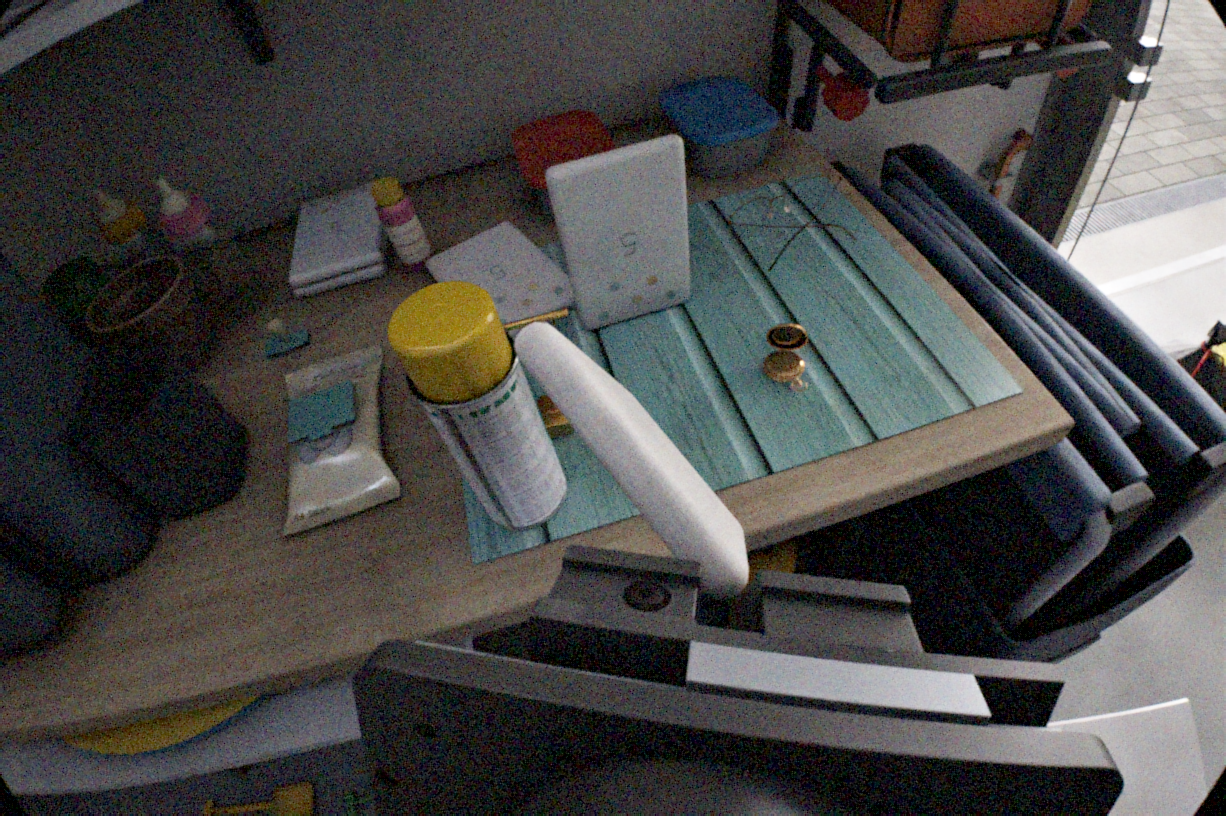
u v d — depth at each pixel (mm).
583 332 584
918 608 859
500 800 83
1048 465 557
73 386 445
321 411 518
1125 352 629
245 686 414
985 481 685
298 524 487
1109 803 65
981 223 804
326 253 678
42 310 435
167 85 644
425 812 88
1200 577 1065
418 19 675
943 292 556
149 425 432
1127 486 522
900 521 851
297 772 1089
